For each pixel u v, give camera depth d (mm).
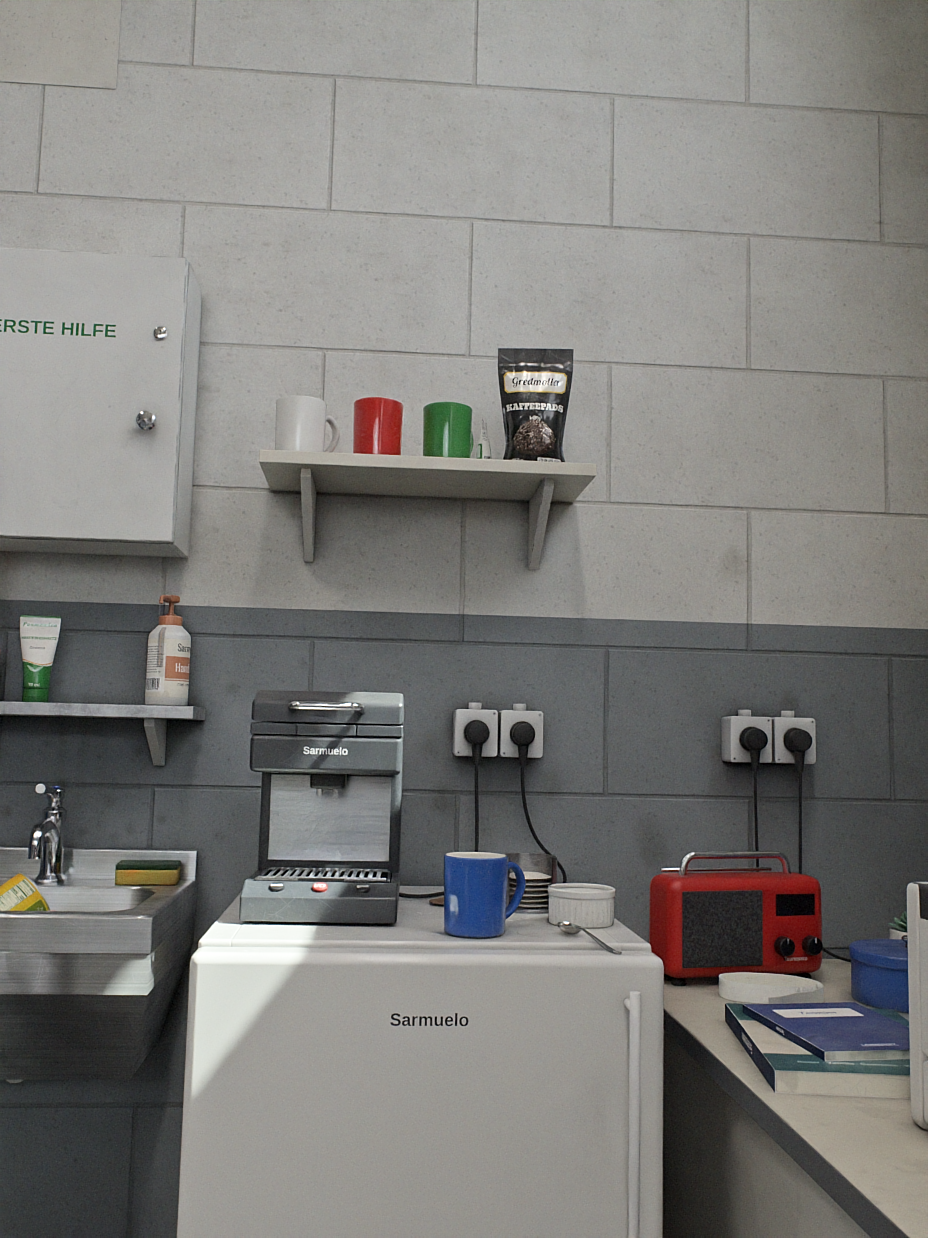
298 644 1883
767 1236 1206
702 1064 1317
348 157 1980
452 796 1876
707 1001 1542
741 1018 1360
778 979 1578
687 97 2042
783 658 1945
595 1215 1254
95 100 1956
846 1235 971
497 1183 1250
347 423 1930
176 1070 1796
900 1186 907
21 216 1924
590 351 1977
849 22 2083
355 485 1852
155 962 1495
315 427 1760
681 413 1978
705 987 1631
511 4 2035
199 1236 1220
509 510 1935
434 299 1965
